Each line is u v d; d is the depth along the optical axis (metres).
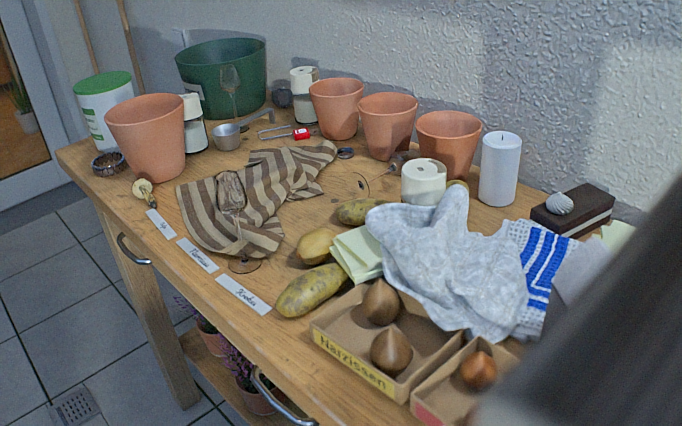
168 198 0.854
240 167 0.925
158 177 0.888
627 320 0.158
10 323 1.850
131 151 0.847
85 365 1.664
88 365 1.663
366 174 0.872
